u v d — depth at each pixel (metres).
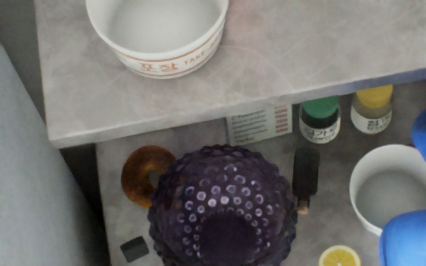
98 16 0.981
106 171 1.567
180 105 0.976
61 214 1.432
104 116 0.978
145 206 1.521
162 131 1.589
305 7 1.012
